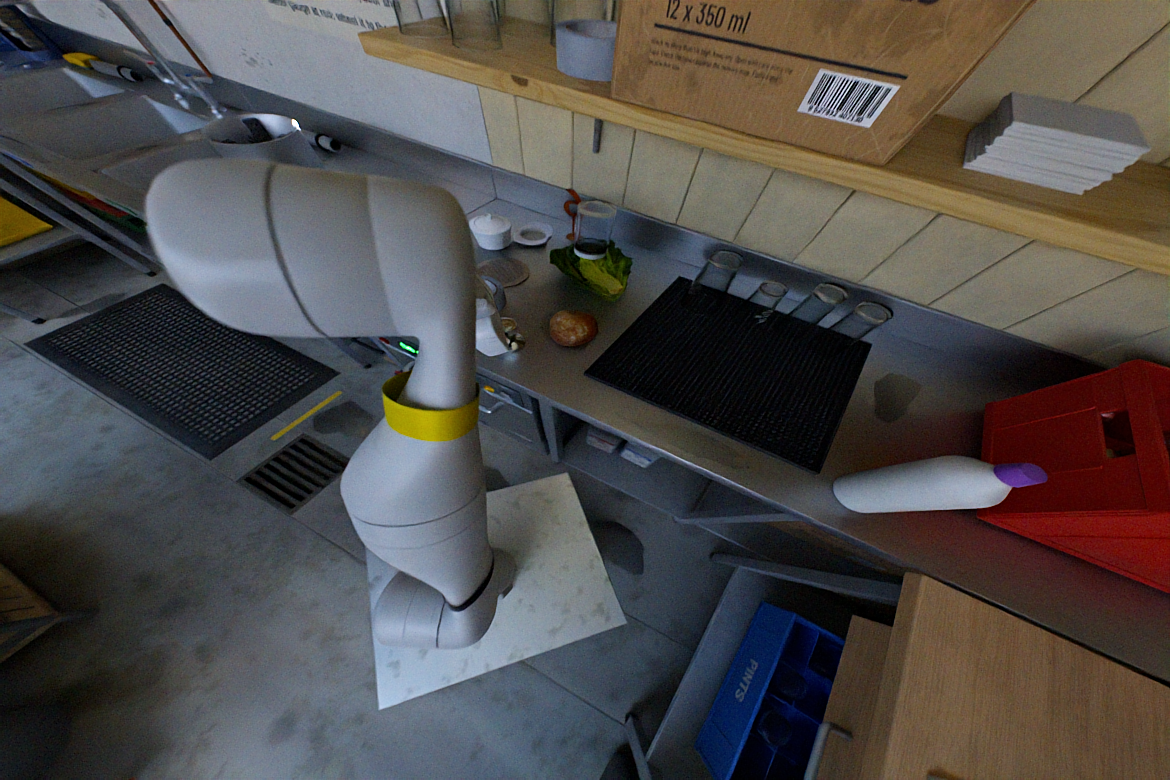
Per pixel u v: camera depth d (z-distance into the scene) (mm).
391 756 987
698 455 617
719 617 1004
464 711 1046
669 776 826
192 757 963
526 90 481
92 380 1549
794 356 743
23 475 1325
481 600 328
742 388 690
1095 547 511
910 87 326
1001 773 420
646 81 412
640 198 818
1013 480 376
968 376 754
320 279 135
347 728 1012
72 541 1219
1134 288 558
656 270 880
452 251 152
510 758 999
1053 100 396
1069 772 424
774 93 371
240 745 981
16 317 1709
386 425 218
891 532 566
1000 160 382
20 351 1609
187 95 1219
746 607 1021
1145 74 396
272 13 829
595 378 682
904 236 641
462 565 281
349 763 975
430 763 984
